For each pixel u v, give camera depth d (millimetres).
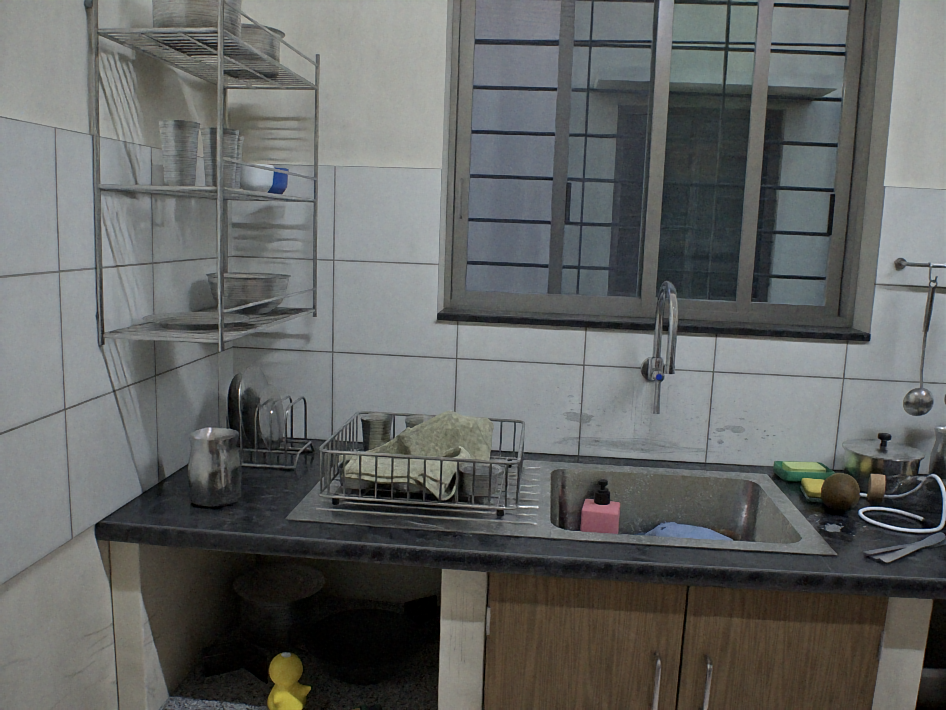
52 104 1176
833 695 1305
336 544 1319
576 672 1339
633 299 1929
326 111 1823
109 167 1329
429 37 1778
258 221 1866
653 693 1300
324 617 1726
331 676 1636
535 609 1329
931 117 1707
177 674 1571
